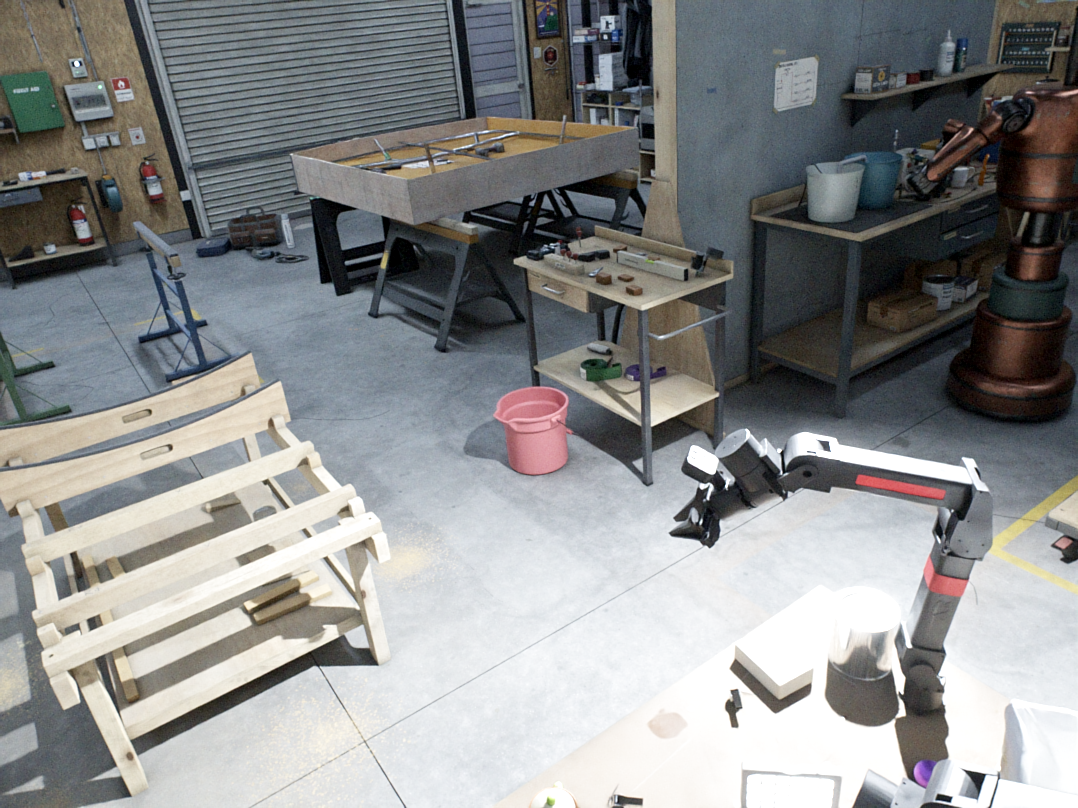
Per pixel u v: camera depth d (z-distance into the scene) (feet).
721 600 9.036
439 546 10.389
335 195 18.757
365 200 17.584
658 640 8.569
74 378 16.651
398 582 9.812
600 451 12.186
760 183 12.435
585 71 32.072
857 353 12.838
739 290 12.982
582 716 7.756
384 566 10.119
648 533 10.258
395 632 9.028
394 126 29.298
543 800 3.759
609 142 18.749
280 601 8.774
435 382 14.936
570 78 33.453
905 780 2.869
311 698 8.259
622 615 8.958
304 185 20.036
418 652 8.717
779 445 11.895
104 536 7.974
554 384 14.420
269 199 27.594
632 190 19.176
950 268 14.751
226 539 7.456
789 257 13.446
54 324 19.957
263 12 25.607
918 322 13.579
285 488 12.013
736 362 13.550
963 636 8.248
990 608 8.567
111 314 20.283
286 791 7.288
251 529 7.568
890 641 4.472
